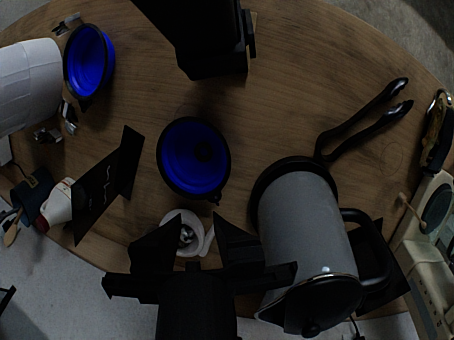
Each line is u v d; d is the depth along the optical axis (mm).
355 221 306
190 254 402
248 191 388
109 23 278
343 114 308
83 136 379
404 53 238
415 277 274
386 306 439
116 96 336
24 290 270
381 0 768
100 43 292
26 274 306
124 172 392
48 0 650
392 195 355
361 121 307
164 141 323
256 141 347
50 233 432
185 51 142
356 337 355
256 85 309
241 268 147
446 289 205
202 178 375
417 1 665
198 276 126
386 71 261
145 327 354
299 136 334
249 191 388
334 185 339
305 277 184
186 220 366
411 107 251
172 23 102
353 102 296
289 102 314
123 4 263
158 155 322
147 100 336
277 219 270
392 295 251
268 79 303
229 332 102
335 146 332
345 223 396
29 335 196
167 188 406
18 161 451
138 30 284
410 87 260
